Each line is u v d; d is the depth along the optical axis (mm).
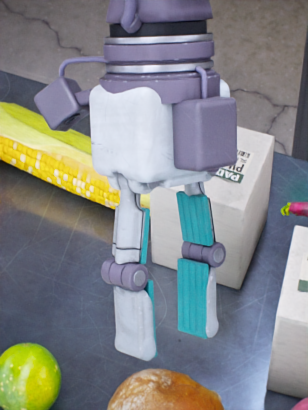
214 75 532
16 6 2652
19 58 2521
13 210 903
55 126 575
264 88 2429
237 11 2615
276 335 719
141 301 540
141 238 534
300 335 709
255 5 2629
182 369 794
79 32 2579
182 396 714
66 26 2595
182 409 704
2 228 890
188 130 512
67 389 785
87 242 877
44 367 742
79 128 966
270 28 2569
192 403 711
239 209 762
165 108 516
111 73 534
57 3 2655
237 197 769
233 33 2560
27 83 1008
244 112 2379
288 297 709
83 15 2621
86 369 796
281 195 906
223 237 795
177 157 521
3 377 739
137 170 517
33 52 2534
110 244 875
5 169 935
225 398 776
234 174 782
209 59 536
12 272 859
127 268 534
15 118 899
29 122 894
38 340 815
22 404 736
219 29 2571
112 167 533
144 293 540
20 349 748
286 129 2339
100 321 825
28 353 744
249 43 2534
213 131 514
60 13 2629
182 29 517
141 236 534
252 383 784
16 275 857
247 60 2494
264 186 823
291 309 703
